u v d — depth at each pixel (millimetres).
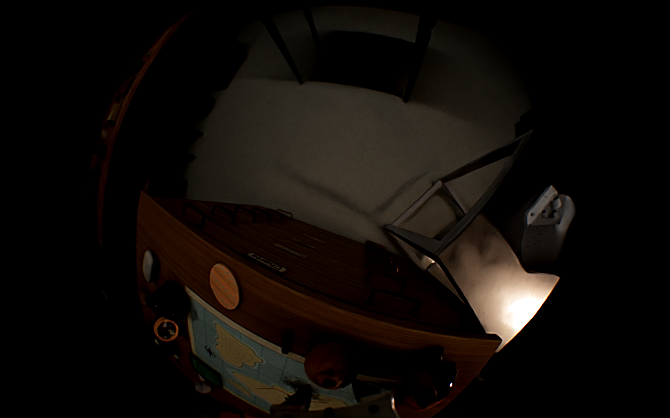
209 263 272
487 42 807
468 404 368
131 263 688
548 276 187
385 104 1056
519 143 250
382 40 1055
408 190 1025
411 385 167
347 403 215
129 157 986
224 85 1324
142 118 794
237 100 1306
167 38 481
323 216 1123
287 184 1176
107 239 615
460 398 431
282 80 1219
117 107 467
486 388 441
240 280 258
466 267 247
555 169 187
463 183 948
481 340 175
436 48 956
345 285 352
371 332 216
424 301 358
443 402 174
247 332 255
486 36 798
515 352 512
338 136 1116
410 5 317
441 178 838
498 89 841
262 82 1260
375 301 311
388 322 216
